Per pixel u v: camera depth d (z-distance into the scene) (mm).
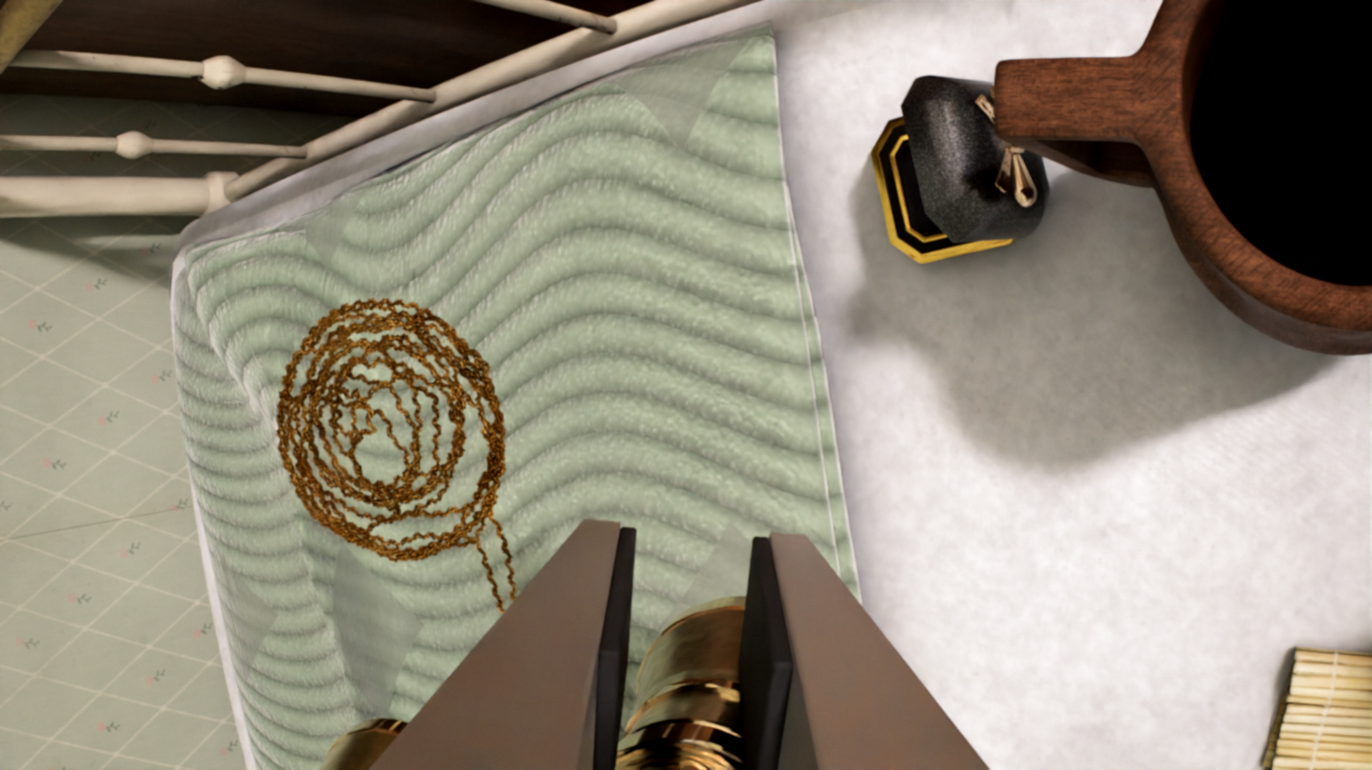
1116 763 398
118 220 895
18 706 761
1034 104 239
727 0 572
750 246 458
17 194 741
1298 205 329
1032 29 394
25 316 809
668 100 483
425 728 72
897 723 78
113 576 865
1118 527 394
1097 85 227
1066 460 406
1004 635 428
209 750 924
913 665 456
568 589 100
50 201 770
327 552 600
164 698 892
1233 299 283
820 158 461
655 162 487
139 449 903
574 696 80
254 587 722
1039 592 417
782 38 465
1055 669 414
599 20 603
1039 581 417
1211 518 369
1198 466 371
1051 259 402
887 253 448
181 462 942
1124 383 388
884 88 438
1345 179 316
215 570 755
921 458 447
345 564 612
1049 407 409
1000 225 359
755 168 453
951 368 436
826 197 462
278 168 854
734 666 124
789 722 89
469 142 573
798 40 460
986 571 432
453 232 578
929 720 79
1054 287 403
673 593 505
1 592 765
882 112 440
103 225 881
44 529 810
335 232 628
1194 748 376
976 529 433
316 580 584
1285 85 324
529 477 558
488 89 695
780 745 92
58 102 837
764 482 467
